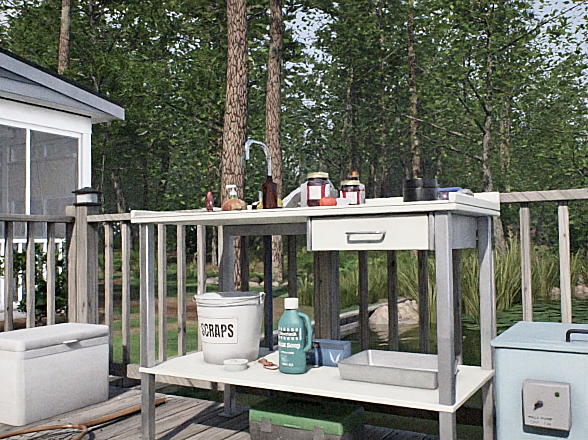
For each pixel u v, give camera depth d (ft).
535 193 7.073
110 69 39.811
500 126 138.884
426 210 5.638
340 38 95.643
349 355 7.437
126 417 8.929
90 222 11.078
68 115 27.626
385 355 7.314
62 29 47.777
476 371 6.987
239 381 6.733
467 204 5.886
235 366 7.209
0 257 24.696
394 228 5.863
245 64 30.898
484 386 7.061
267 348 8.735
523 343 5.470
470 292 34.584
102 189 39.330
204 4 84.134
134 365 10.439
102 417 8.464
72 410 9.322
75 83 26.850
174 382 9.946
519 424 5.482
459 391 6.072
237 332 7.580
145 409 7.469
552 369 5.351
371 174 114.309
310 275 50.583
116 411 9.290
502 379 5.567
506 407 5.542
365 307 8.250
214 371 7.210
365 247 6.015
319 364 7.457
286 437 7.031
